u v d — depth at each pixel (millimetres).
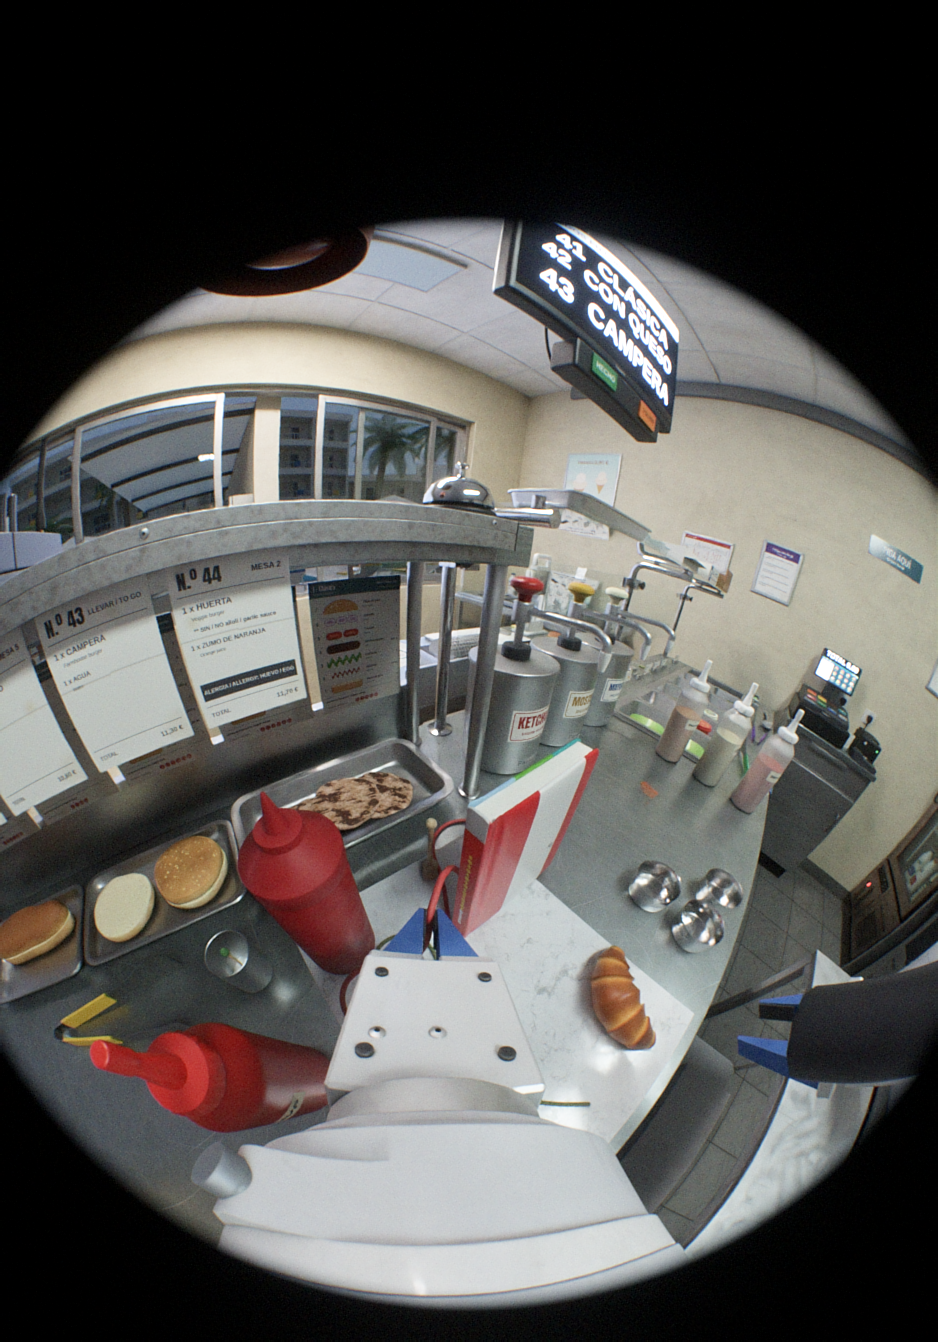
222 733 384
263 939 298
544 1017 267
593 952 327
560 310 140
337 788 470
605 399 269
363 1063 67
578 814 517
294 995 257
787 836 1284
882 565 591
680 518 1401
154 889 296
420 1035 83
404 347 940
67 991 145
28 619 58
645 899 365
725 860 446
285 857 177
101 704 123
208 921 296
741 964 1019
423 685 730
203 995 227
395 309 579
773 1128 149
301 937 212
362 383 1019
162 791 353
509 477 2014
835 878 1243
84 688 110
